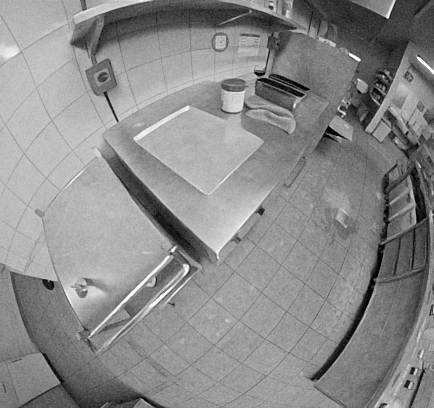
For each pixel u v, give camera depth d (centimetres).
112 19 13.4
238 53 81.7
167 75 62.9
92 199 46.2
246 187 43.1
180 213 38.8
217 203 40.5
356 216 149.0
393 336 29.5
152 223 42.8
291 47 88.0
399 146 257.8
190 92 71.8
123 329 25.6
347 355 58.8
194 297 110.5
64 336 62.7
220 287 115.4
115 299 32.2
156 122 57.4
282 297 111.5
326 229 140.9
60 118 34.0
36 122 23.0
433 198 52.4
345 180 174.2
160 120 54.8
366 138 242.2
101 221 42.6
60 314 77.1
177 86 72.9
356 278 115.1
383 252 117.4
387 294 72.7
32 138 24.8
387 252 104.4
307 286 115.1
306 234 138.2
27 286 71.2
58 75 19.2
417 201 95.0
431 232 43.6
